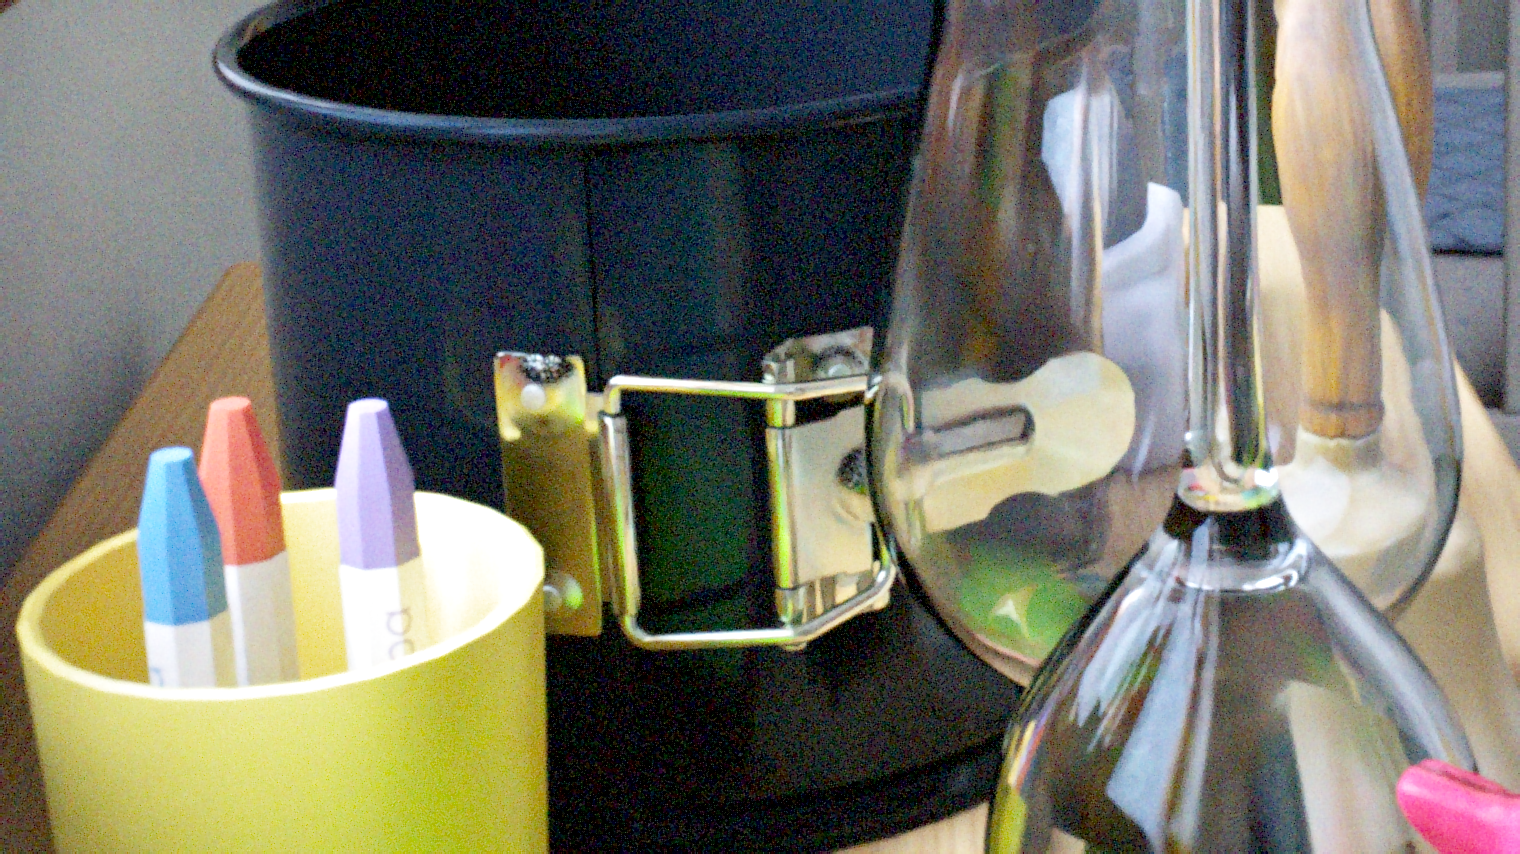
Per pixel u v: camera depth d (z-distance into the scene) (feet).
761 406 1.690
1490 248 6.680
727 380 1.646
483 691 1.496
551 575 1.712
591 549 1.705
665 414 1.688
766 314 1.678
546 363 1.679
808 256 1.677
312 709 1.440
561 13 2.148
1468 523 1.745
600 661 1.726
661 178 1.653
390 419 1.567
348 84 2.043
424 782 1.479
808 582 1.682
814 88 2.167
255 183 1.837
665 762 1.742
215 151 3.310
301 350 1.799
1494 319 6.406
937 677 1.774
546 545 1.710
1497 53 8.683
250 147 1.839
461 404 1.711
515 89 2.145
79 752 1.477
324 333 1.769
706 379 1.648
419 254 1.698
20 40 2.619
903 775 1.791
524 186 1.661
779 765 1.745
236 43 1.875
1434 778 1.042
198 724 1.439
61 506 2.373
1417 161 1.672
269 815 1.453
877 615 1.744
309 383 1.797
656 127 1.627
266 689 1.437
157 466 1.503
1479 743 1.712
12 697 2.032
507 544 1.617
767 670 1.730
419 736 1.471
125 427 2.534
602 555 1.703
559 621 1.720
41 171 2.663
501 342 1.690
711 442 1.692
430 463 1.732
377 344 1.734
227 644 1.529
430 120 1.654
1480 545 1.736
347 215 1.726
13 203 2.579
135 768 1.457
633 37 2.167
